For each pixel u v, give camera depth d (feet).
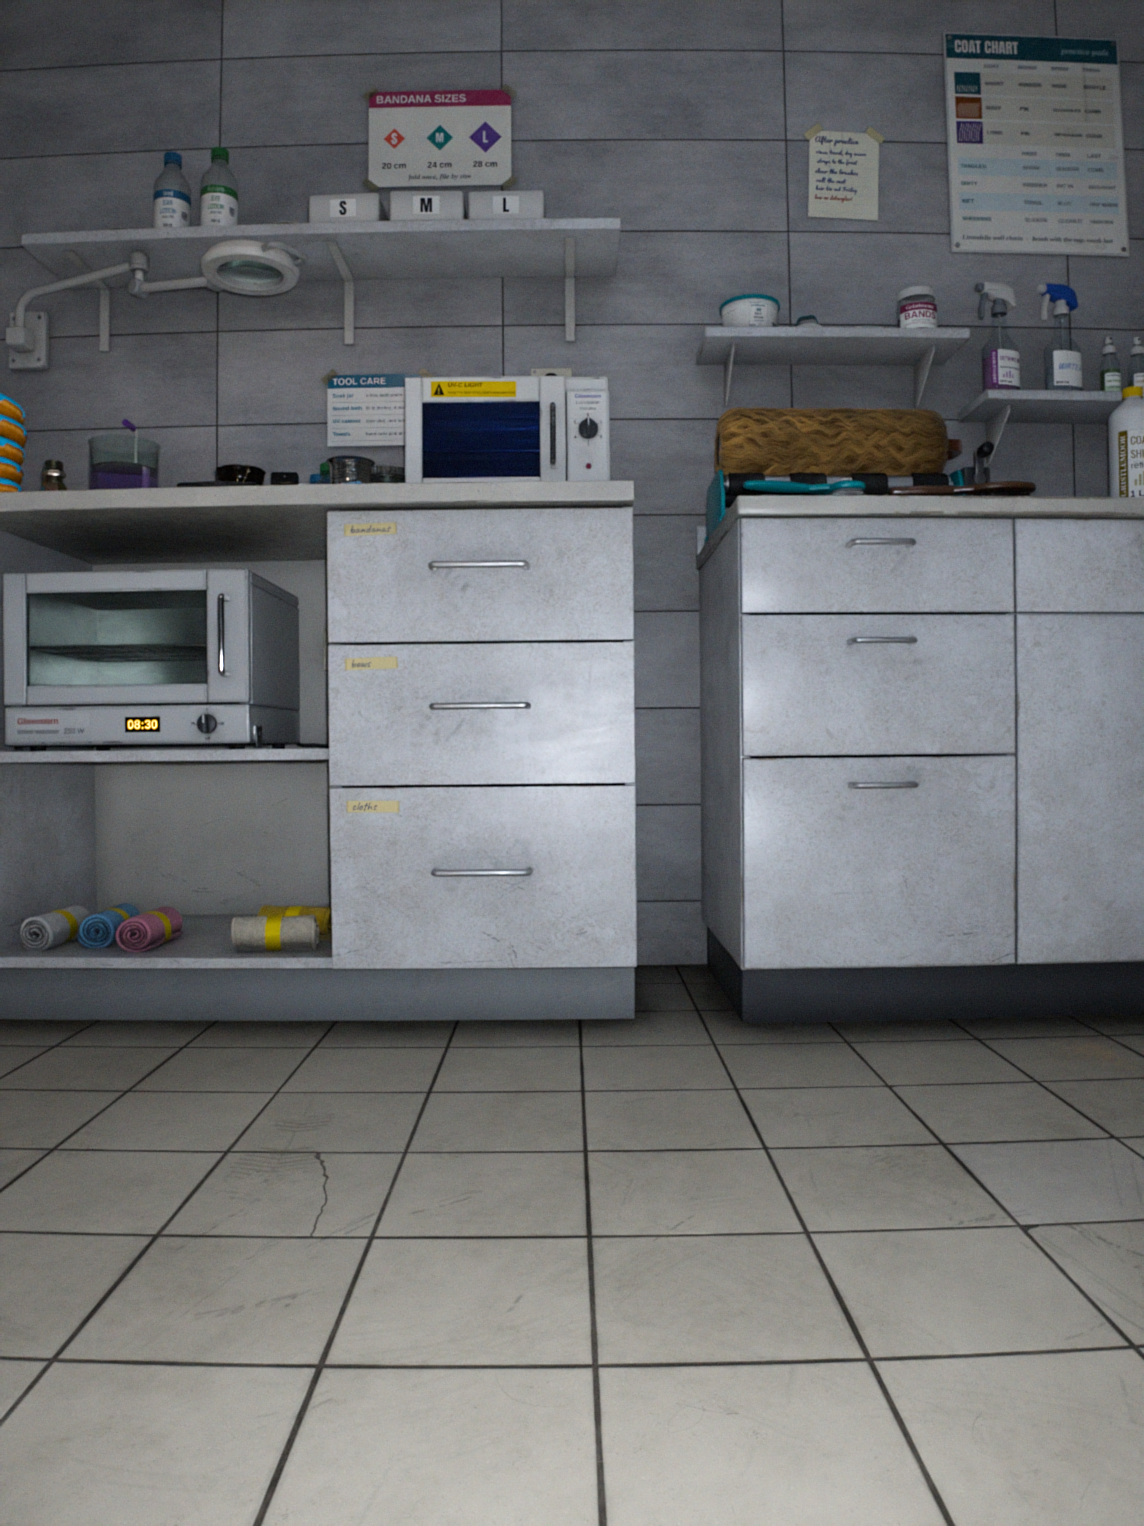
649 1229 3.148
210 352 6.909
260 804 6.908
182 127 6.889
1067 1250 2.939
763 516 5.280
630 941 5.405
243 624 5.512
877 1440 2.134
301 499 5.288
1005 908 5.285
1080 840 5.281
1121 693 5.272
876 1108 4.177
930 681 5.270
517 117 6.893
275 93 6.888
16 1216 3.211
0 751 5.633
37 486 6.918
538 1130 3.993
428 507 5.408
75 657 6.178
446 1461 2.091
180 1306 2.695
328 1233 3.130
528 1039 5.257
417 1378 2.385
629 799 5.396
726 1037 5.251
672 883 6.959
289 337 6.909
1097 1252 2.918
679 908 6.961
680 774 6.950
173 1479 2.021
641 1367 2.425
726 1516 1.922
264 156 6.893
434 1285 2.819
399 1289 2.797
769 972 5.513
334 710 5.387
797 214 6.905
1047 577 5.264
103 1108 4.227
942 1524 1.879
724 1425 2.200
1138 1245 2.948
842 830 5.278
